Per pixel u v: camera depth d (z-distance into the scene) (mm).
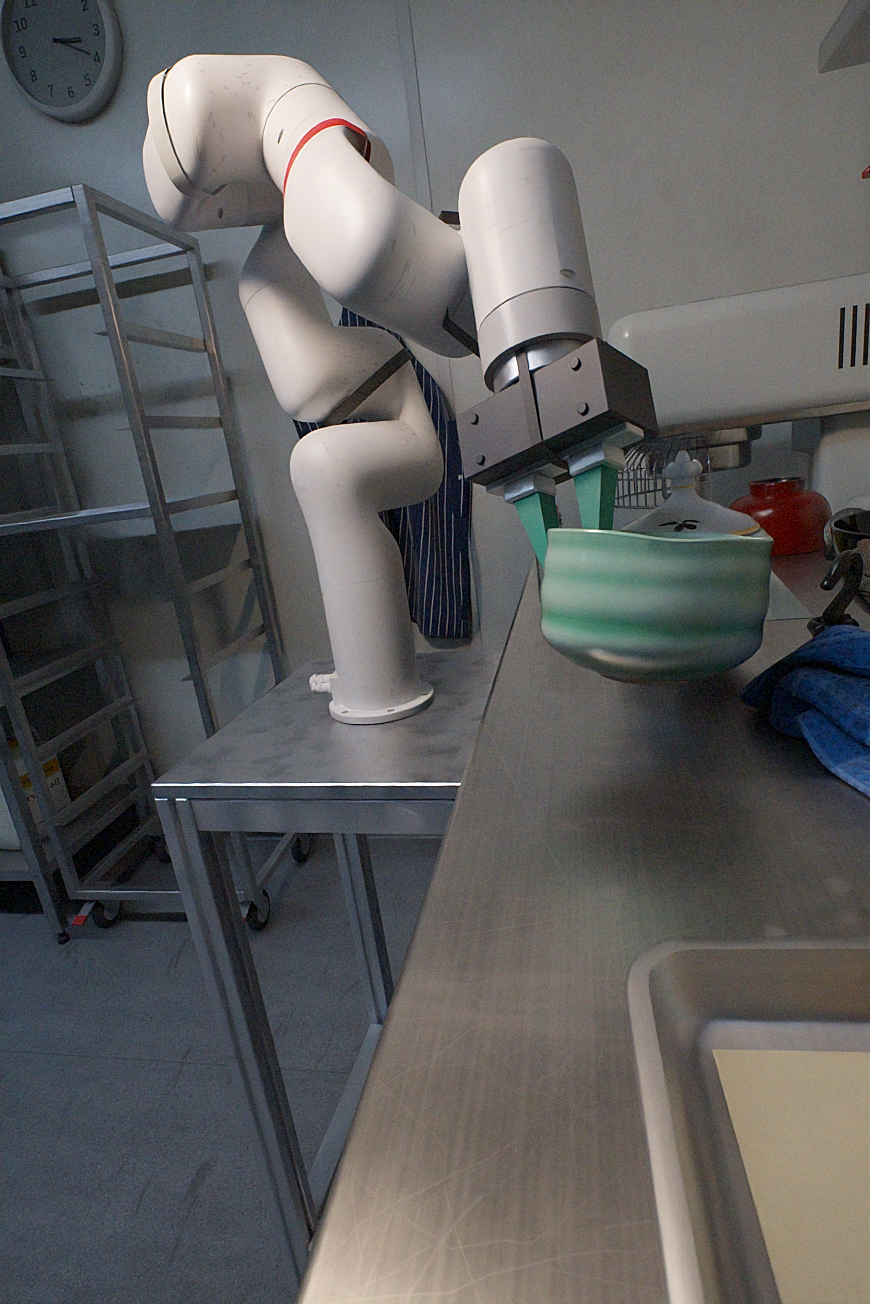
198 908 745
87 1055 1426
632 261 1496
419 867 1903
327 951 1629
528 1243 161
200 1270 1012
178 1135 1225
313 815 668
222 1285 990
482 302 425
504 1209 169
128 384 1311
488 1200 171
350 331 747
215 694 2030
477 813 348
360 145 505
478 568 1768
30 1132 1270
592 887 281
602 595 335
